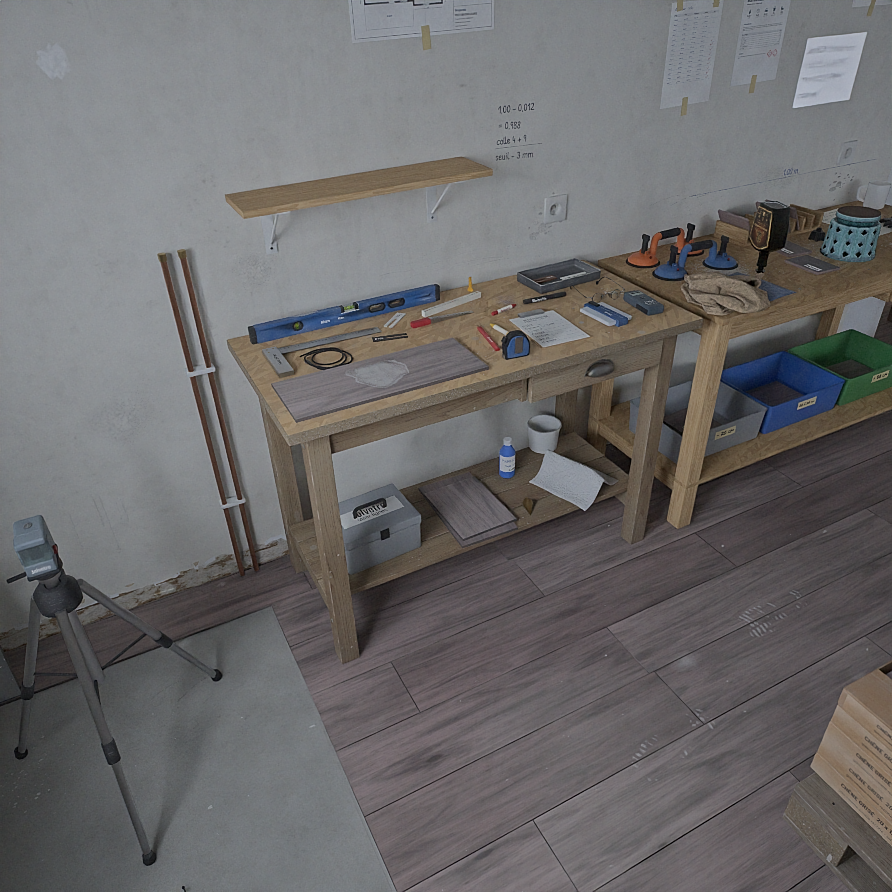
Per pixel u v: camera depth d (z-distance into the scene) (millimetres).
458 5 1937
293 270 2087
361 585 2151
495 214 2305
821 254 2569
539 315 2147
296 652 2227
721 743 1936
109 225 1809
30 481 2035
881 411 2916
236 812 1829
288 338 2074
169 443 2172
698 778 1857
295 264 2080
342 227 2091
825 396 2841
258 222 1974
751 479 2884
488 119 2136
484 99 2100
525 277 2335
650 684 2096
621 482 2531
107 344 1948
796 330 3343
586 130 2308
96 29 1607
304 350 2008
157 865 1729
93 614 2341
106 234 1816
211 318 2044
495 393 1949
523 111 2176
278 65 1809
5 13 1524
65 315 1865
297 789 1875
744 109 2564
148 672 2195
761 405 2715
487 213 2289
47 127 1653
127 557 2298
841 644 2198
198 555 2419
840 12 2550
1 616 2197
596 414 2902
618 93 2296
